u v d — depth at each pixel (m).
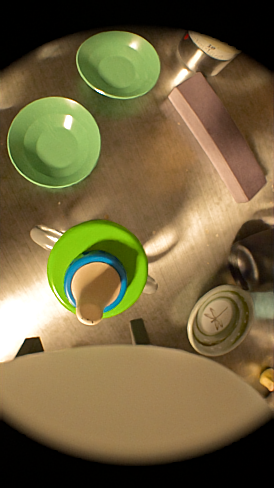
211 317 0.238
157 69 0.173
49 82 0.171
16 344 0.198
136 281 0.138
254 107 0.223
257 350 0.279
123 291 0.125
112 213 0.203
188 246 0.227
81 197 0.194
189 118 0.196
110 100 0.187
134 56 0.177
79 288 0.112
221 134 0.196
